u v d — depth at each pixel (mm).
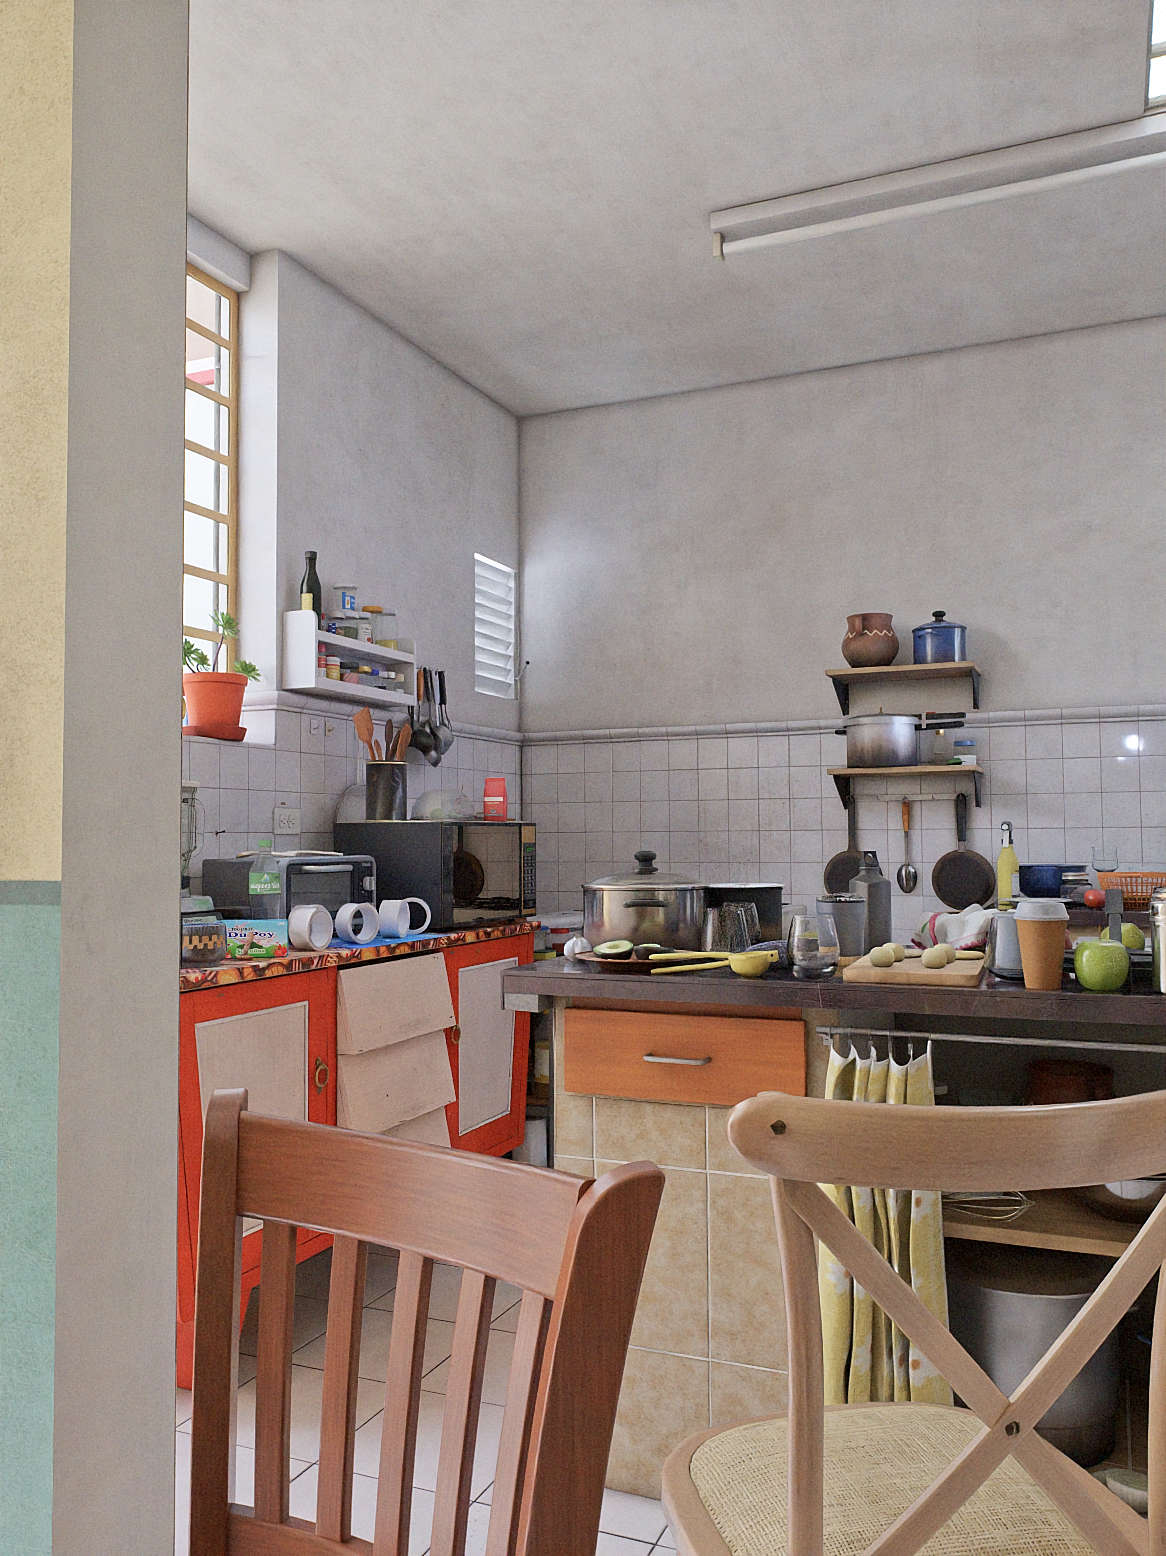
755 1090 1928
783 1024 1915
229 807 3058
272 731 3241
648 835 4378
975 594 3970
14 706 1079
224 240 3249
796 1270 935
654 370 4197
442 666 4078
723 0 2342
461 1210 866
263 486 3297
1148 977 1828
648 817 4381
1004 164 2847
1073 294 3629
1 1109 1065
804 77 2581
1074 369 3879
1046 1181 907
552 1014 3596
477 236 3253
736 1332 1942
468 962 3199
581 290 3579
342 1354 906
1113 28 2431
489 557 4414
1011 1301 1886
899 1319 940
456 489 4200
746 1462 1194
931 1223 1789
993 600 3947
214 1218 953
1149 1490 1030
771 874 4192
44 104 1097
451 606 4146
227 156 2864
